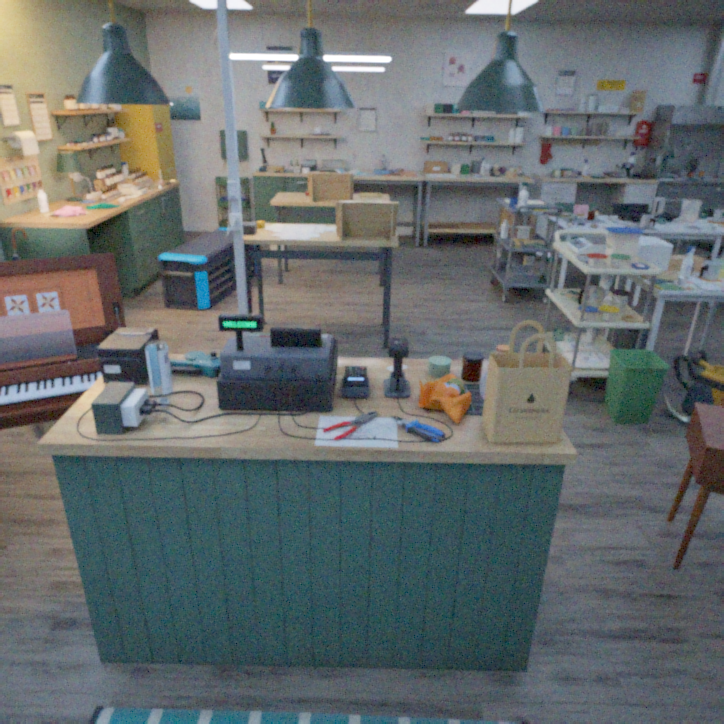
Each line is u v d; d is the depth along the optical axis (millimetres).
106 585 1919
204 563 1877
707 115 7449
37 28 5063
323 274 6617
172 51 7634
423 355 4589
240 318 1778
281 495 1764
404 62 7663
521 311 5581
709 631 2240
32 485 2994
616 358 3595
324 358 1803
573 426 3630
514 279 5771
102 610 1966
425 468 1720
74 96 5725
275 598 1936
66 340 2654
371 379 2081
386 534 1822
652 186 7701
